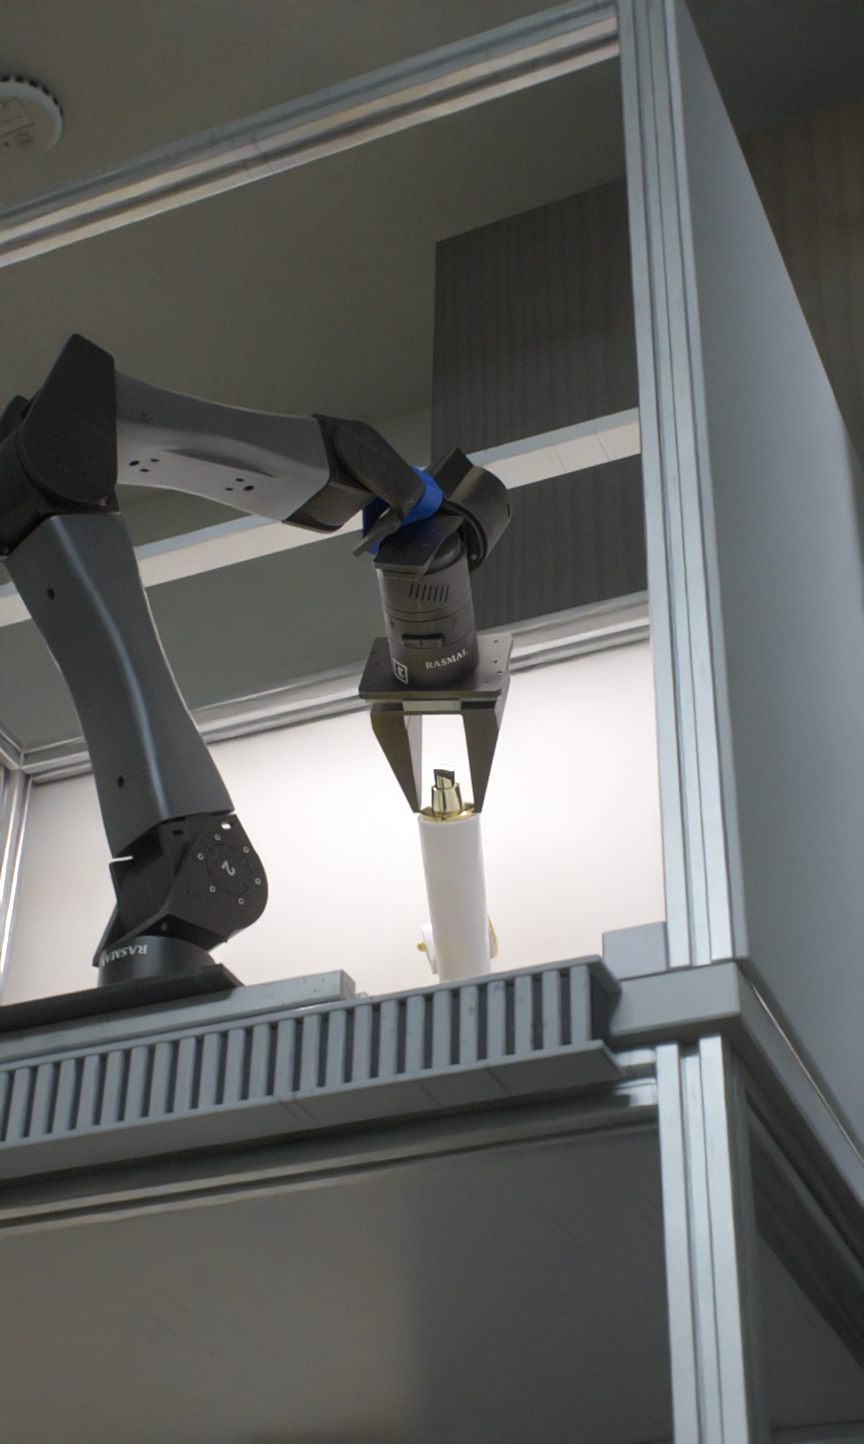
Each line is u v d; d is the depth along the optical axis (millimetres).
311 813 1824
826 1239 984
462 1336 1201
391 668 1474
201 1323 1194
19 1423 1362
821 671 1226
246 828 1846
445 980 1528
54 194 1417
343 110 1331
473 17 2503
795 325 1451
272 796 1854
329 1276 1127
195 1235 1083
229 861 1144
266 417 1347
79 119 2642
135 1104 930
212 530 1733
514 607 2047
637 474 2071
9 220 1421
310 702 1863
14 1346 1236
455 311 2327
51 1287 1152
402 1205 1043
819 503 1371
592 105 2604
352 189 2724
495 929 1677
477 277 2342
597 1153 985
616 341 2187
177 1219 1066
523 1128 890
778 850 987
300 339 2947
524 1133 894
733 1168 841
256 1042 921
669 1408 1301
